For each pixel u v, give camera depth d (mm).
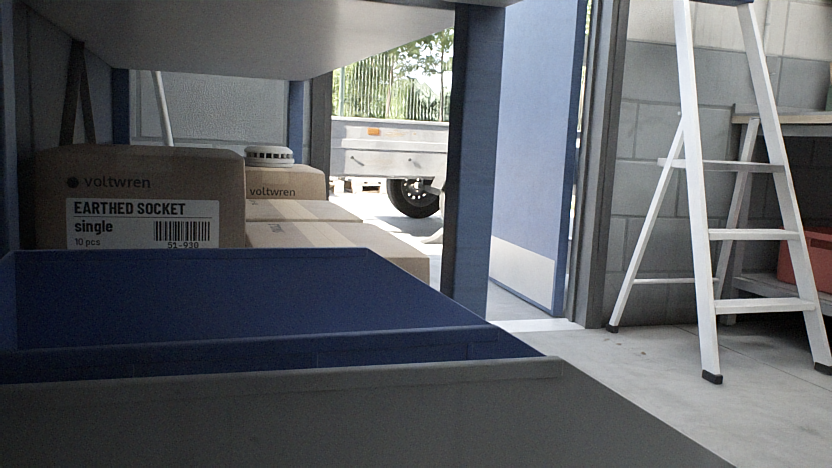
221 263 464
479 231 668
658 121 2739
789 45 2877
